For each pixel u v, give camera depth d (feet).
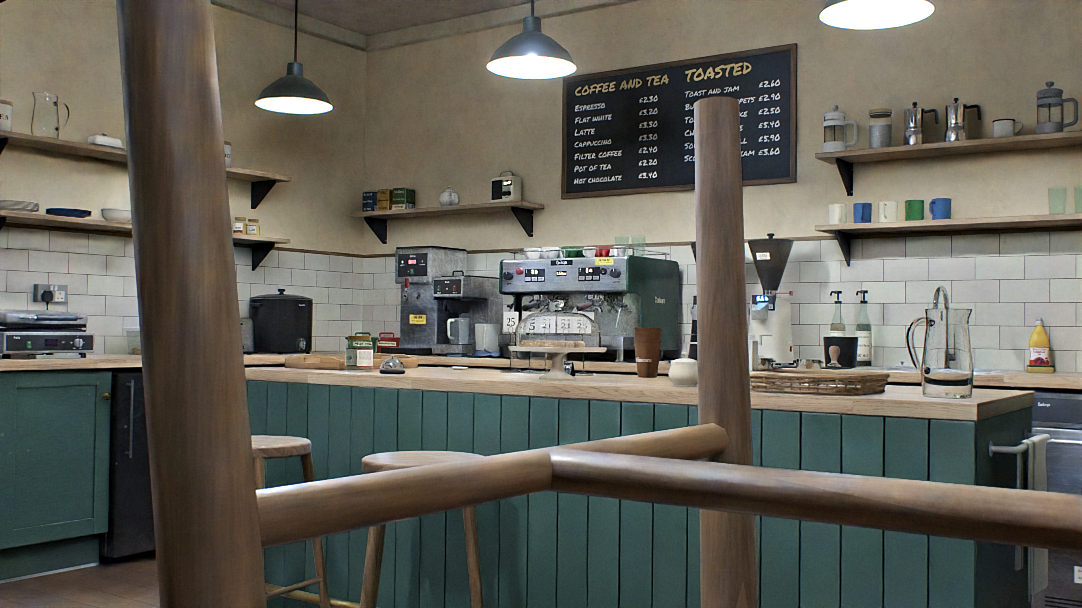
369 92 22.206
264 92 16.392
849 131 16.361
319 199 21.170
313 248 21.034
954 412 7.751
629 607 9.195
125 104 0.970
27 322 14.598
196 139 0.968
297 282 20.654
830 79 16.555
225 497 0.962
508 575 9.941
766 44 17.180
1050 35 14.770
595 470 1.385
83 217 16.382
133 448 15.420
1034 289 14.774
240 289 19.522
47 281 16.463
